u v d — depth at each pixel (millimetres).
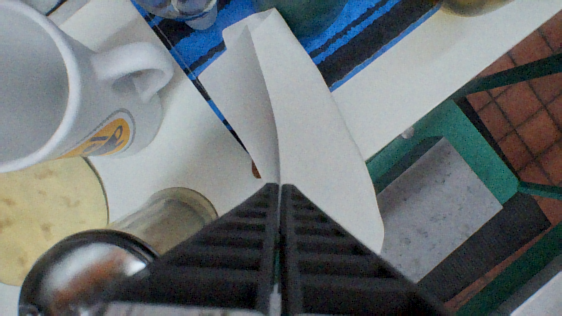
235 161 265
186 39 252
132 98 208
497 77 722
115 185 263
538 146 1217
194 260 62
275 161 119
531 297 260
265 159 137
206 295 55
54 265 129
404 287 54
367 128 267
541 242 296
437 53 264
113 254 131
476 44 265
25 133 190
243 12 252
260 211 85
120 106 191
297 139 223
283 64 208
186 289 54
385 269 59
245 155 265
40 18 137
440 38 263
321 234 78
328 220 81
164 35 251
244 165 266
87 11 252
